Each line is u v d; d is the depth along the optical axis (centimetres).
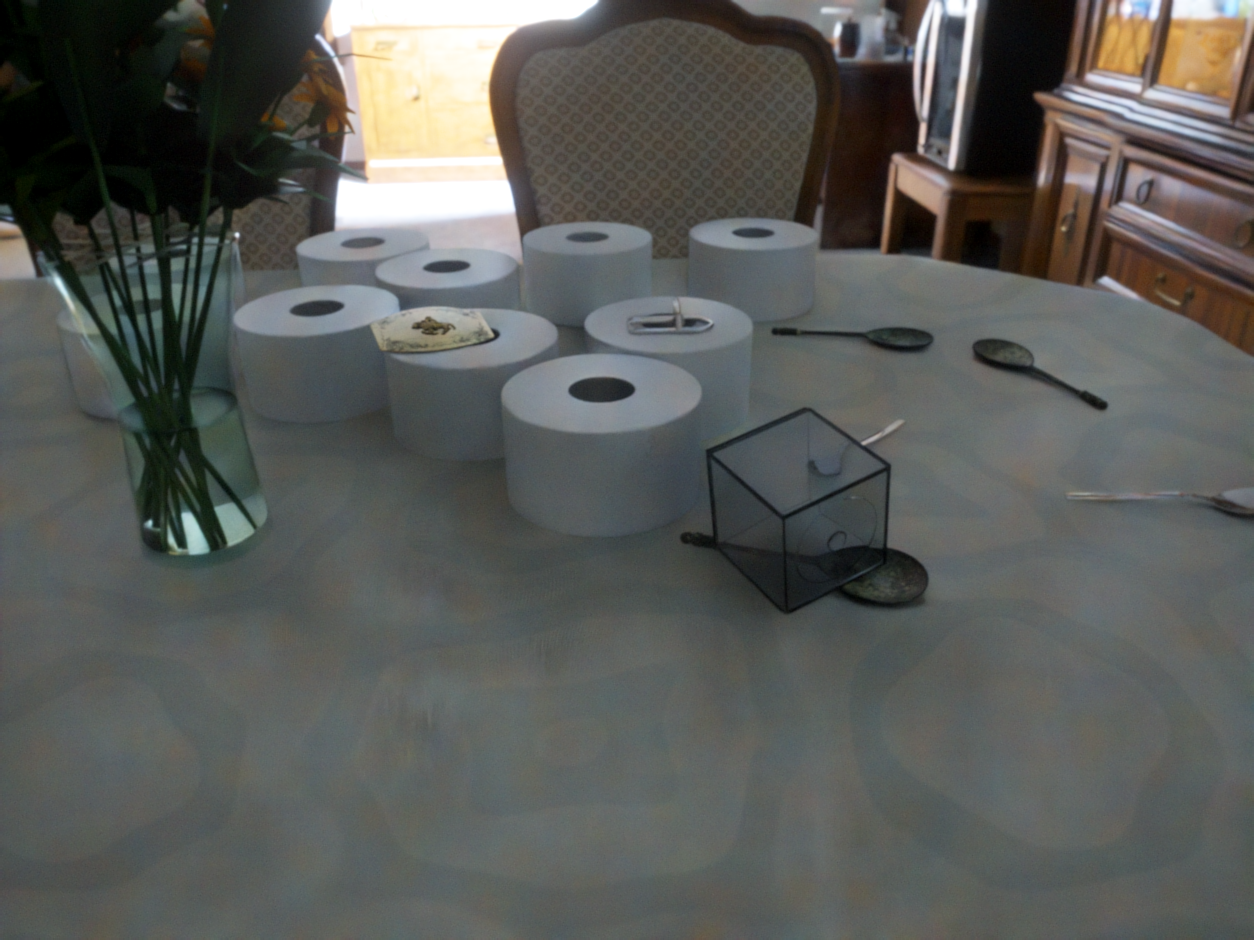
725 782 45.7
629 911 39.4
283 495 70.6
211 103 49.0
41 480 73.0
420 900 39.9
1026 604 57.9
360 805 44.5
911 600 57.2
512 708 50.3
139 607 58.4
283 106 128.3
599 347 77.1
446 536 65.4
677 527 66.2
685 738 48.3
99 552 63.9
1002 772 46.0
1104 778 45.5
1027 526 65.9
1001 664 53.0
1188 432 78.7
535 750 47.6
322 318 81.8
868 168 403.3
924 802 44.4
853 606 58.0
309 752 47.6
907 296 110.5
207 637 55.7
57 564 62.6
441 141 541.1
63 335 81.0
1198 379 88.7
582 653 54.3
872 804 44.3
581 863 41.6
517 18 513.6
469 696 51.2
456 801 44.7
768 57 132.3
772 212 137.2
